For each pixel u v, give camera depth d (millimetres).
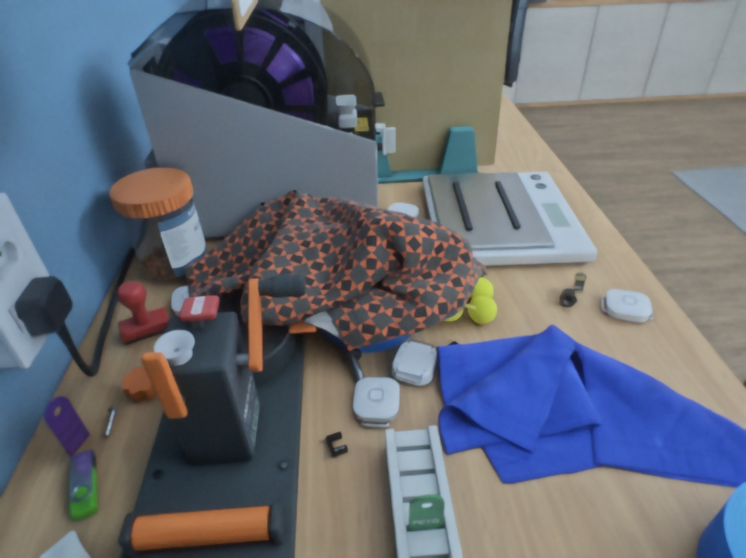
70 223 539
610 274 603
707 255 1912
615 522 374
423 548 343
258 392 468
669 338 518
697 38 2975
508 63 2113
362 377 481
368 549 365
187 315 359
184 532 346
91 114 599
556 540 365
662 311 550
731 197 2231
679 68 3078
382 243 489
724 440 413
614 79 3094
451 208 678
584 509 382
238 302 538
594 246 648
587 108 3122
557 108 3136
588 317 546
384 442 434
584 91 3128
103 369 509
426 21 689
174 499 388
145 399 477
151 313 549
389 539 370
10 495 405
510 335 529
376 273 484
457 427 435
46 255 493
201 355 353
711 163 2501
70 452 428
